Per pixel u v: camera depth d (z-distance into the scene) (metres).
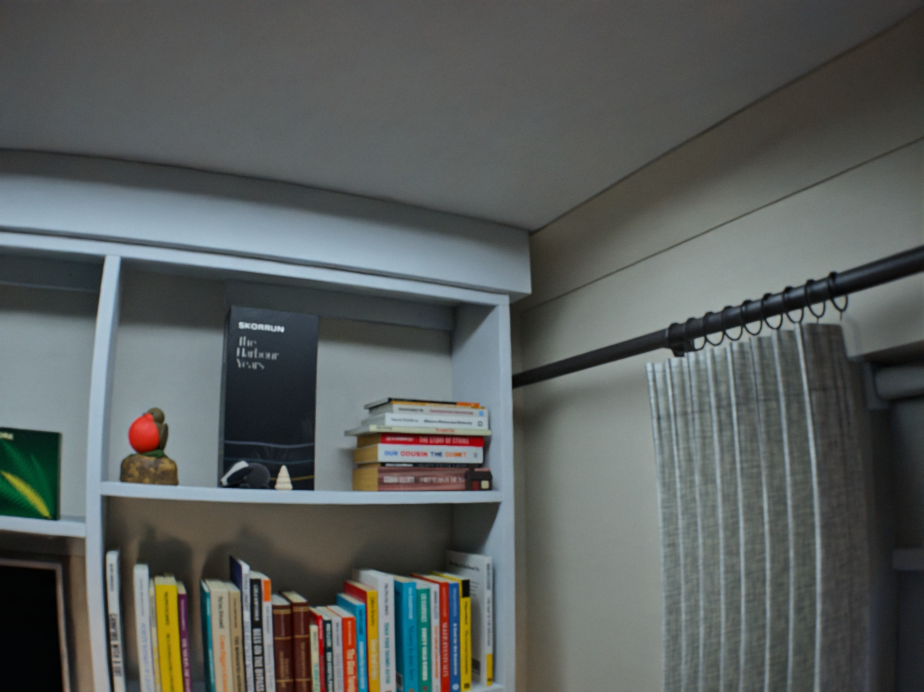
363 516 1.160
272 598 0.964
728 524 0.694
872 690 0.658
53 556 0.881
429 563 1.202
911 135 0.608
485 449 1.155
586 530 1.141
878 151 0.655
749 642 0.639
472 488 1.068
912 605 0.695
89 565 0.756
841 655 0.543
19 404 0.901
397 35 0.645
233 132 0.824
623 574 1.038
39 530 0.732
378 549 1.161
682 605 0.731
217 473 0.976
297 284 1.154
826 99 0.670
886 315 0.655
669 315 1.006
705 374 0.758
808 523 0.609
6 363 0.900
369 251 1.033
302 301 1.166
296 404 0.986
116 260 0.854
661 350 1.016
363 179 0.988
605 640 1.052
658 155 0.906
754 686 0.630
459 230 1.123
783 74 0.673
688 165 0.887
